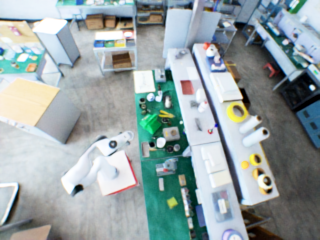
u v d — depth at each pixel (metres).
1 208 1.749
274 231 1.994
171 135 1.701
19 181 1.919
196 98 1.611
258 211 2.116
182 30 1.854
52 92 1.867
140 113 1.886
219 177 1.158
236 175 1.270
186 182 1.541
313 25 2.978
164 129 1.727
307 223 2.098
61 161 2.143
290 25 3.418
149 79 2.159
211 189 1.168
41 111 1.710
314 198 2.305
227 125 1.354
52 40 2.497
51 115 1.864
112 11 3.975
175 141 1.760
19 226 1.685
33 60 2.134
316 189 2.389
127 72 3.203
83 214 1.840
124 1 3.329
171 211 1.379
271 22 3.977
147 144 1.697
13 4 3.344
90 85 2.924
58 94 1.912
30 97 1.784
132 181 1.565
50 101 1.796
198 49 1.855
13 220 1.705
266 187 1.014
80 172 0.942
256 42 4.399
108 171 1.240
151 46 3.732
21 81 1.889
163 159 1.638
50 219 1.757
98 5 3.142
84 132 2.434
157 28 4.188
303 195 2.311
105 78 3.055
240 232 1.019
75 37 3.628
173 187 1.501
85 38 3.643
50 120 1.864
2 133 2.214
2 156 2.048
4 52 2.144
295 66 2.879
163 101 2.001
